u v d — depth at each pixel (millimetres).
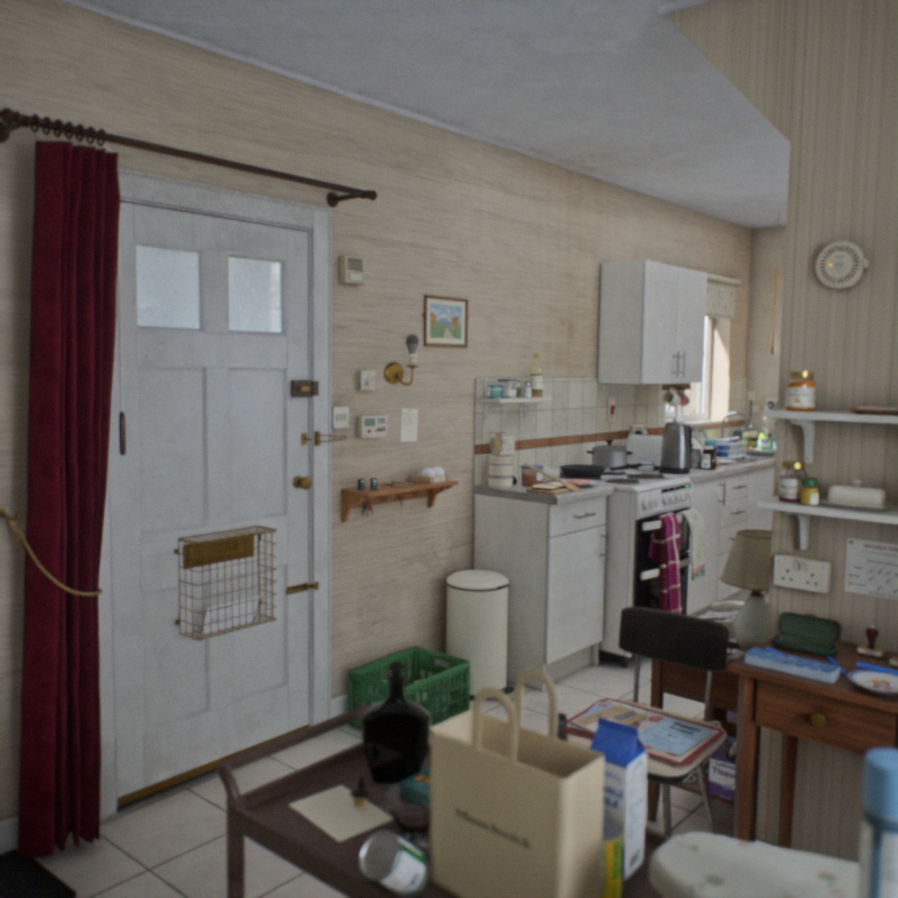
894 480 2299
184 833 2813
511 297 4414
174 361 2996
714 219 6134
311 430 3477
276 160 3257
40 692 2564
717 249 6205
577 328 4897
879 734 1985
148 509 2975
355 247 3588
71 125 2470
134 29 2801
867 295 2314
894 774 885
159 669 3051
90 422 2534
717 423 6411
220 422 3155
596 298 5026
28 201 2589
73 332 2468
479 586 3914
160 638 3045
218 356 3129
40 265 2438
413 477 3879
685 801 3066
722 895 1026
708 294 6100
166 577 3032
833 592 2418
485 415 4300
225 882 2551
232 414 3206
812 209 2392
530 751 1317
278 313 3339
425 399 3978
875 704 1966
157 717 3058
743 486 5287
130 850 2711
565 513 4088
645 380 4919
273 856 2689
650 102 3588
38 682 2562
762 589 2665
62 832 2637
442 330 4027
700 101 3566
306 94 3342
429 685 3579
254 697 3360
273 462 3365
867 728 2001
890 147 2256
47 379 2461
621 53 3034
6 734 2650
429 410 4004
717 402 6561
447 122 3925
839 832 2447
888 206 2268
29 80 2567
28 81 2565
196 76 2980
